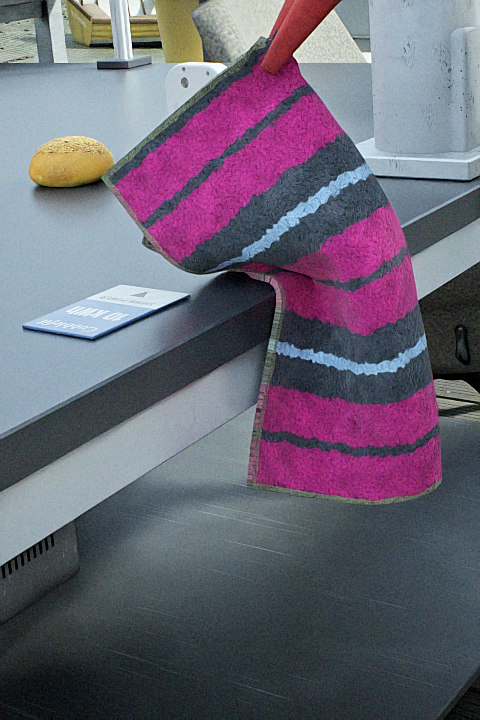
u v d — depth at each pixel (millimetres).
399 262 742
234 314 733
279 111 724
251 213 738
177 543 1560
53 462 631
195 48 3134
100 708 1248
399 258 743
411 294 751
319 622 1366
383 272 733
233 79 721
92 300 769
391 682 1253
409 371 747
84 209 1020
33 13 3049
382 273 732
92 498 660
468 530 1536
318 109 723
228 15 2064
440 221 945
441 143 1040
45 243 923
